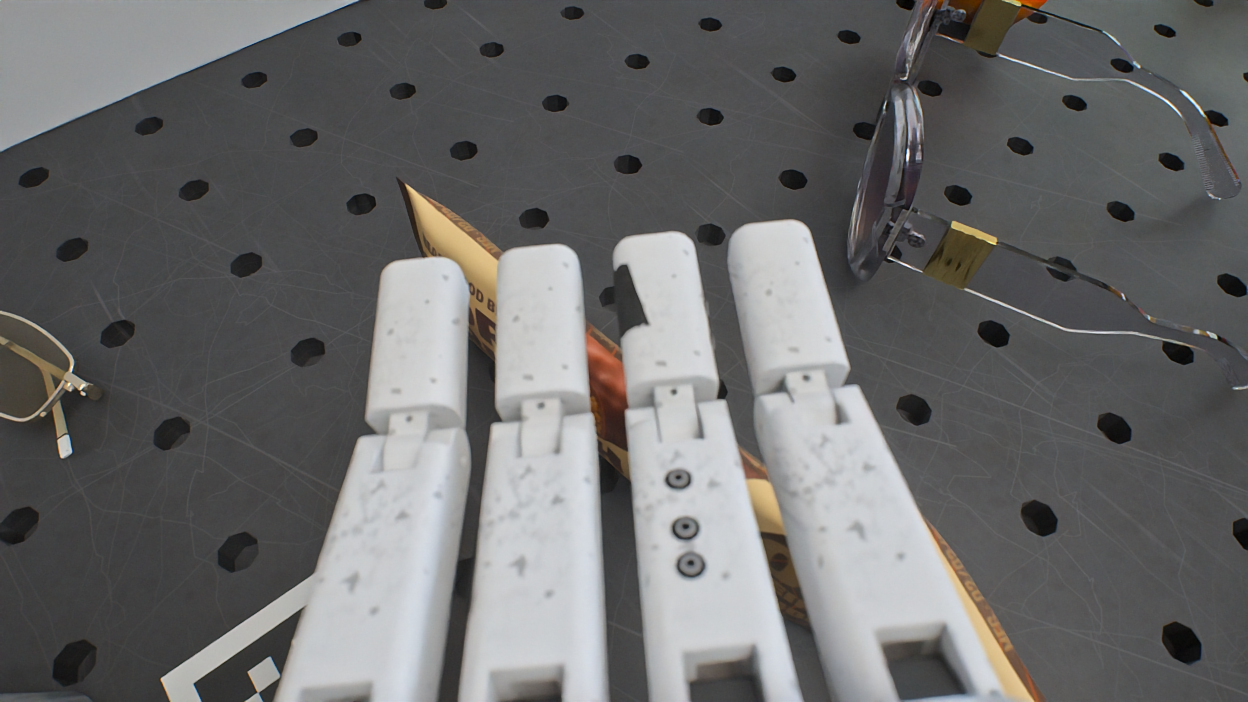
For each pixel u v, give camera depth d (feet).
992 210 0.999
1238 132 1.115
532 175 1.005
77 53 0.984
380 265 0.911
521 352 0.355
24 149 1.005
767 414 0.333
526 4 1.227
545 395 0.347
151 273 0.893
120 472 0.750
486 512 0.296
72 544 0.707
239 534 0.723
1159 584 0.722
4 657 0.648
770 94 1.118
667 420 0.336
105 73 1.026
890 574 0.256
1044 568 0.728
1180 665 0.679
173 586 0.690
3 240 0.914
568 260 0.387
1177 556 0.738
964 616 0.242
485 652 0.245
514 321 0.365
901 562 0.259
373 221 0.950
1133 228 0.991
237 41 1.125
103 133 1.027
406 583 0.270
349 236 0.935
